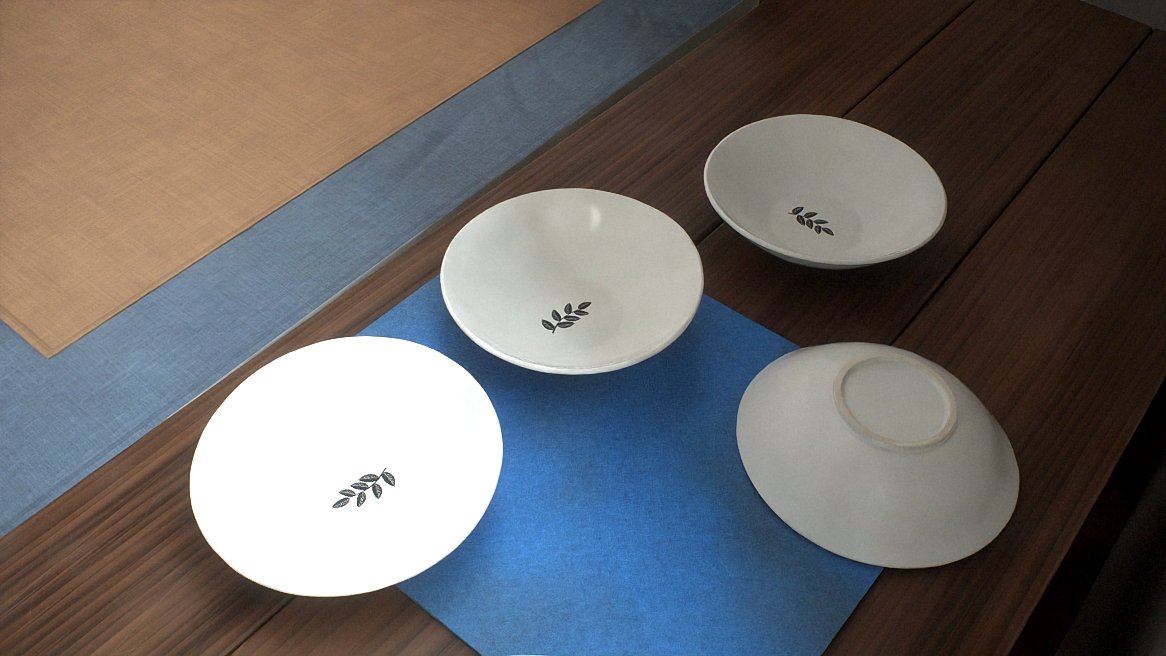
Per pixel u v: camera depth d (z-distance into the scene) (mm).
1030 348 735
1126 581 1098
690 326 741
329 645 571
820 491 614
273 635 575
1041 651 1432
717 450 665
